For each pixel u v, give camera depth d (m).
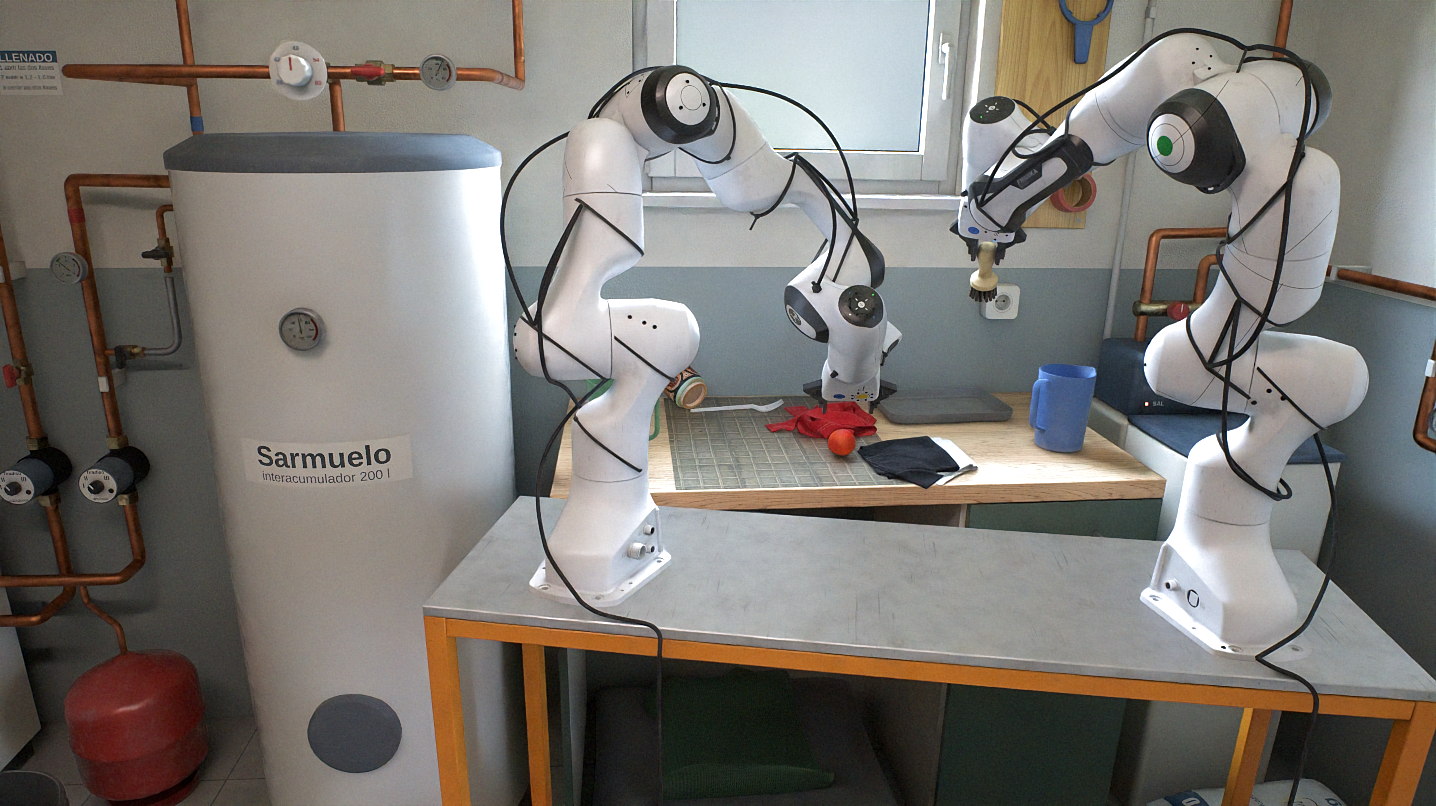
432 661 1.220
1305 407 1.080
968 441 1.931
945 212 2.152
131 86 1.889
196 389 2.092
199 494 2.167
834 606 1.215
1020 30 2.027
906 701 2.089
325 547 1.559
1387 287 1.835
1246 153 0.972
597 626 1.168
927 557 1.358
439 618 1.199
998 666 1.107
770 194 1.334
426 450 1.582
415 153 1.450
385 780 1.714
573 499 1.277
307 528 1.548
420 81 1.947
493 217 1.648
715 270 2.136
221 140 1.412
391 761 1.706
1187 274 2.262
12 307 1.921
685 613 1.191
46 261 1.973
